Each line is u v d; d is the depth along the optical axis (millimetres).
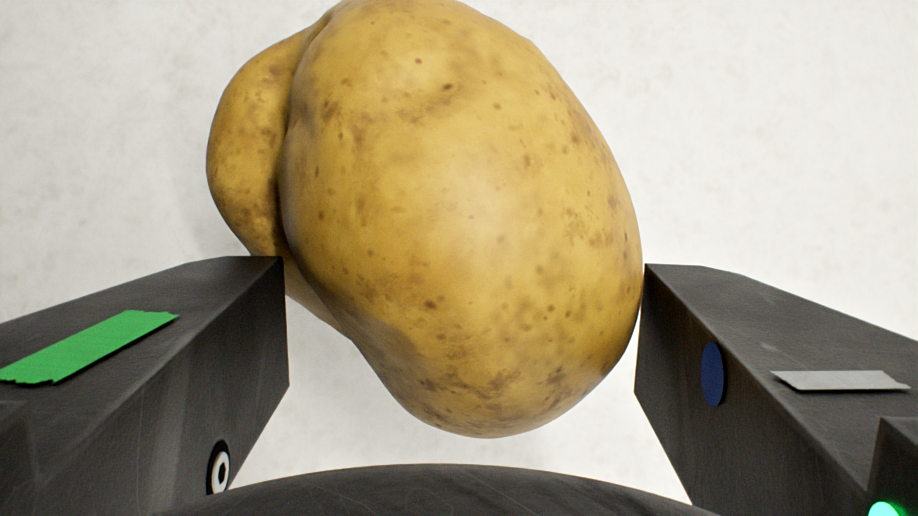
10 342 81
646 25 229
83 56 230
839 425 65
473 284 90
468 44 97
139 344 81
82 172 227
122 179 227
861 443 61
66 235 226
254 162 116
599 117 227
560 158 94
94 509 61
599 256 97
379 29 97
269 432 222
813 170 226
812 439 62
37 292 225
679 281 111
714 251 225
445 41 96
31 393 68
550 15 230
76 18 231
